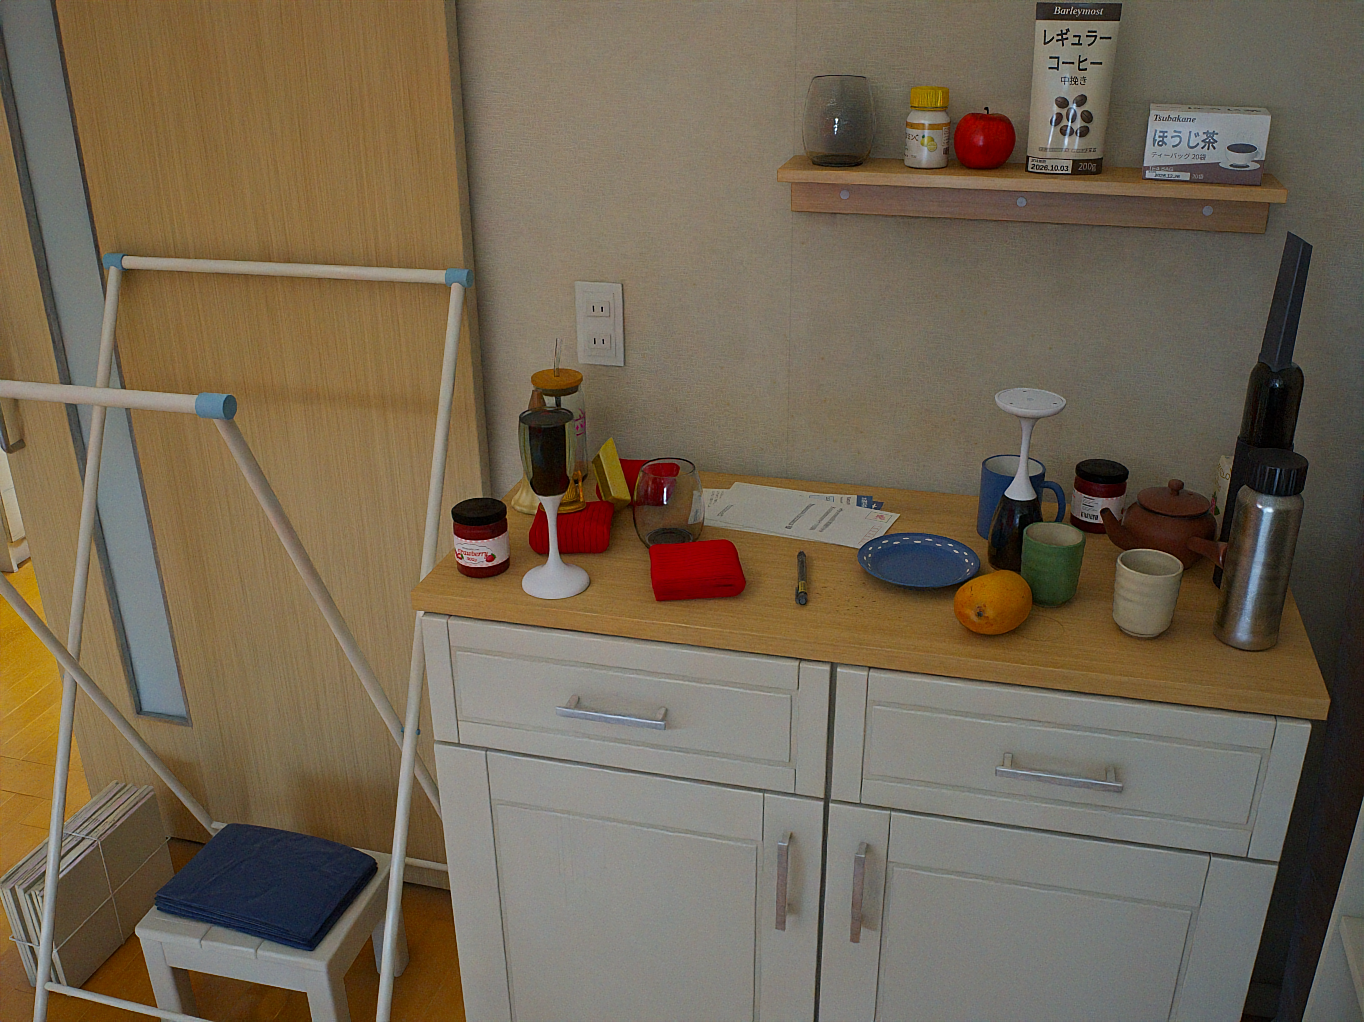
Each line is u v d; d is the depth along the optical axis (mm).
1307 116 1454
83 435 2070
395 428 1891
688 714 1444
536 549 1562
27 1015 1988
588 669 1456
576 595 1472
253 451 1975
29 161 1887
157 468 2039
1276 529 1275
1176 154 1422
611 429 1853
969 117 1491
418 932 2166
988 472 1559
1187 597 1448
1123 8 1460
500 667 1487
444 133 1687
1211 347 1588
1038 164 1476
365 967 2090
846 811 1441
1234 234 1527
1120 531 1500
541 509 1610
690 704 1438
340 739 2170
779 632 1388
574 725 1493
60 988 1847
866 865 1464
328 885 1900
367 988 2047
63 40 1776
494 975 1698
